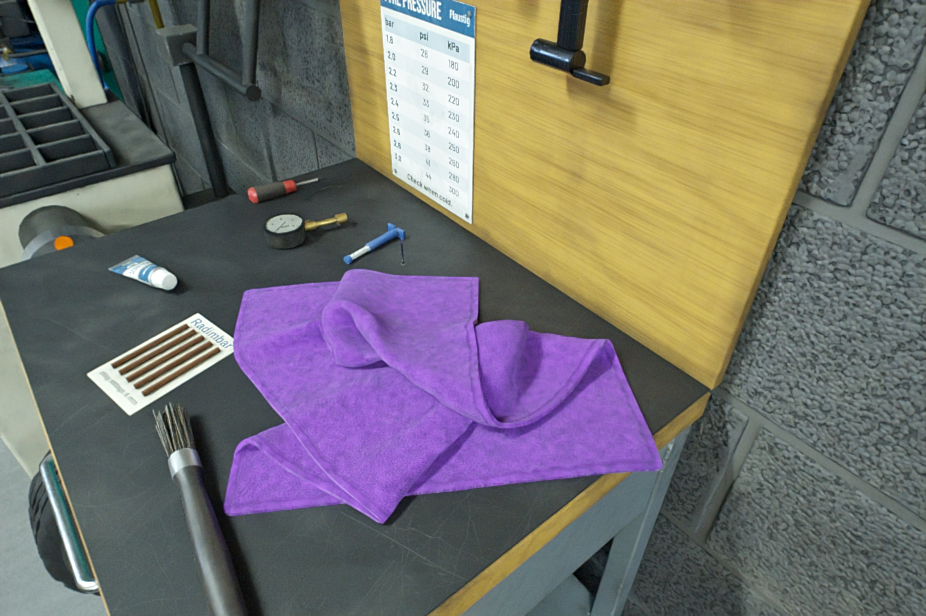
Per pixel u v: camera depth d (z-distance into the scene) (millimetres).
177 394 591
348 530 480
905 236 437
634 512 669
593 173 613
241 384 603
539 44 548
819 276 495
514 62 638
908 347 462
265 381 600
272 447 523
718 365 585
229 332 663
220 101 1529
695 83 489
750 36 441
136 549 466
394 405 566
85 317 681
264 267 760
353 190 919
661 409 582
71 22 1287
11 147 1186
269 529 480
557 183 659
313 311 686
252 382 605
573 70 531
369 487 494
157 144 1233
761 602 701
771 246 503
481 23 654
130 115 1351
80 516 488
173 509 493
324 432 539
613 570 803
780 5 417
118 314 686
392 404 566
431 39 727
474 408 533
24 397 1277
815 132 440
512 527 483
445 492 508
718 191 511
